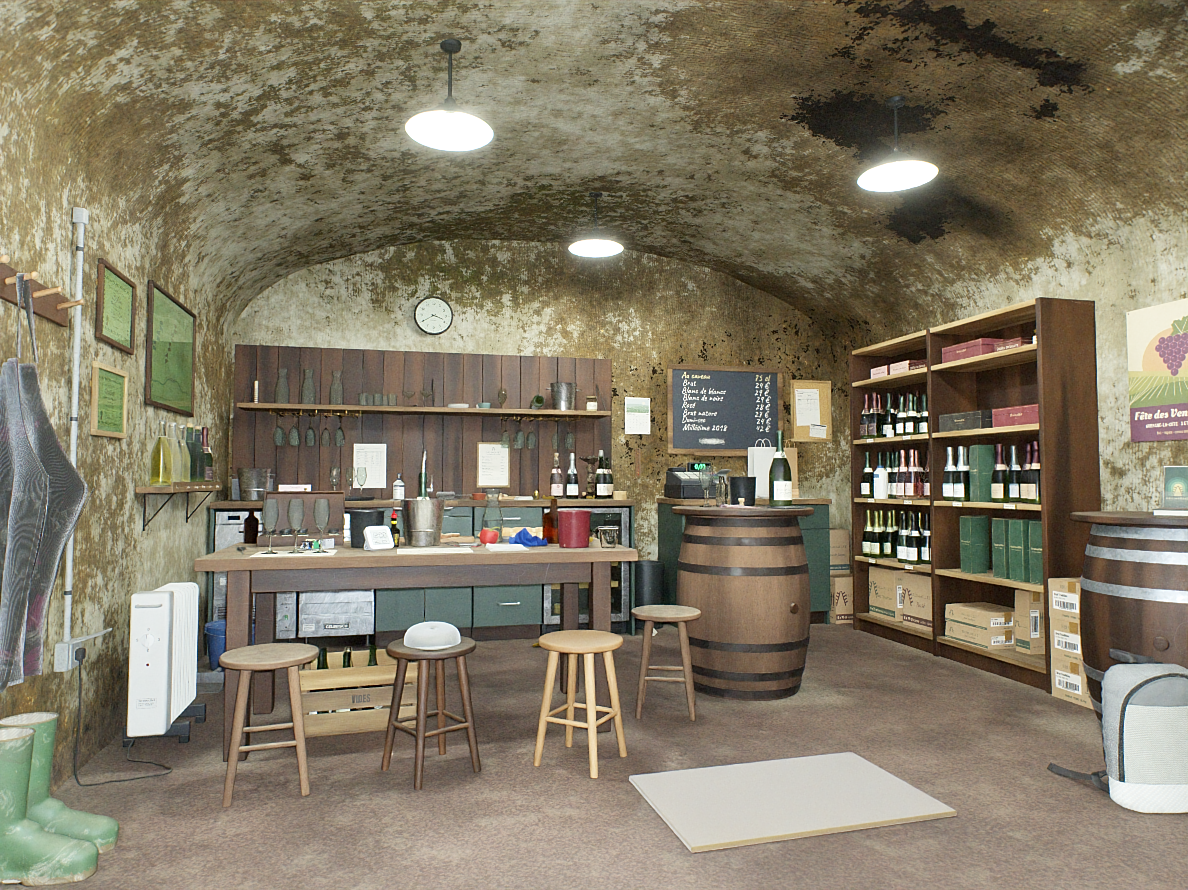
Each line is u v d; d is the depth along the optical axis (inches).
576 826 91.77
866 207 177.51
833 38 120.91
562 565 126.64
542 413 212.97
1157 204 137.80
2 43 81.71
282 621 185.21
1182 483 130.36
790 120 149.61
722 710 138.15
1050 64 120.65
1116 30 110.47
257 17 100.63
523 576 125.03
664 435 234.44
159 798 99.69
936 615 181.03
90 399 113.08
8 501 84.92
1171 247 139.81
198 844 87.11
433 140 122.95
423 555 118.14
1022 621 164.13
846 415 241.99
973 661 170.43
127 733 114.37
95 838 84.69
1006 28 114.62
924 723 130.91
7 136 88.00
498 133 152.07
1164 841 88.04
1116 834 89.80
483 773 108.34
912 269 194.93
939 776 107.37
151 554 141.16
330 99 127.75
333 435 210.93
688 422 235.97
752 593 142.50
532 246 227.86
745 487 160.66
